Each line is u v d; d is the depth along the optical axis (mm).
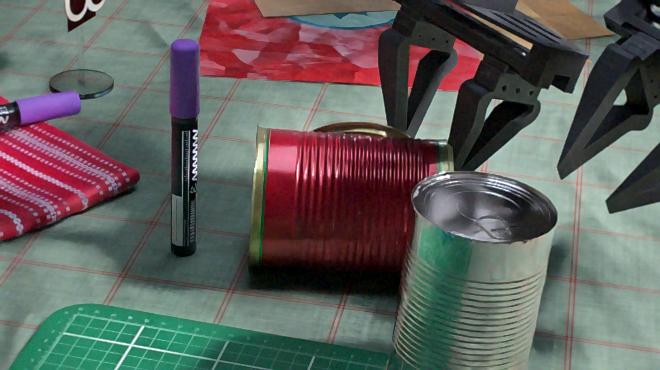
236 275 906
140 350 824
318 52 1218
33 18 1259
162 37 1237
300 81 1171
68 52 1198
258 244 870
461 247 737
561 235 972
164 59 1196
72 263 908
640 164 782
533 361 840
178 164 892
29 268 900
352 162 869
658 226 990
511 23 859
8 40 1214
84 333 836
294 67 1191
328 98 1145
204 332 843
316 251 873
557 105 1157
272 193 860
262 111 1118
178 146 886
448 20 888
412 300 770
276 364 819
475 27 904
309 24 1272
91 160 997
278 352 829
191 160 892
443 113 1132
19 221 926
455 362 766
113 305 868
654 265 944
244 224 962
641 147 1098
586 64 1235
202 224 959
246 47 1224
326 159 869
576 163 821
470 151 897
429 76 933
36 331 840
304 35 1250
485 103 856
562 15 1330
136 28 1251
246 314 867
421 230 751
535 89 875
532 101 879
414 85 940
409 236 767
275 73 1179
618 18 853
